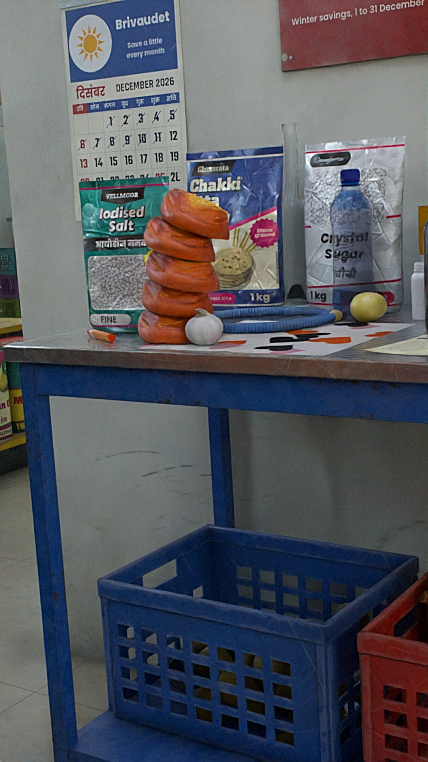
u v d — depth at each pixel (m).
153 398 1.468
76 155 2.152
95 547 2.323
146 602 1.685
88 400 2.258
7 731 2.090
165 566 2.224
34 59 2.171
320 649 1.515
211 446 2.036
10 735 2.074
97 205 1.627
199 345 1.450
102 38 2.069
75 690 2.245
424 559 1.894
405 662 1.449
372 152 1.684
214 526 1.977
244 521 2.093
